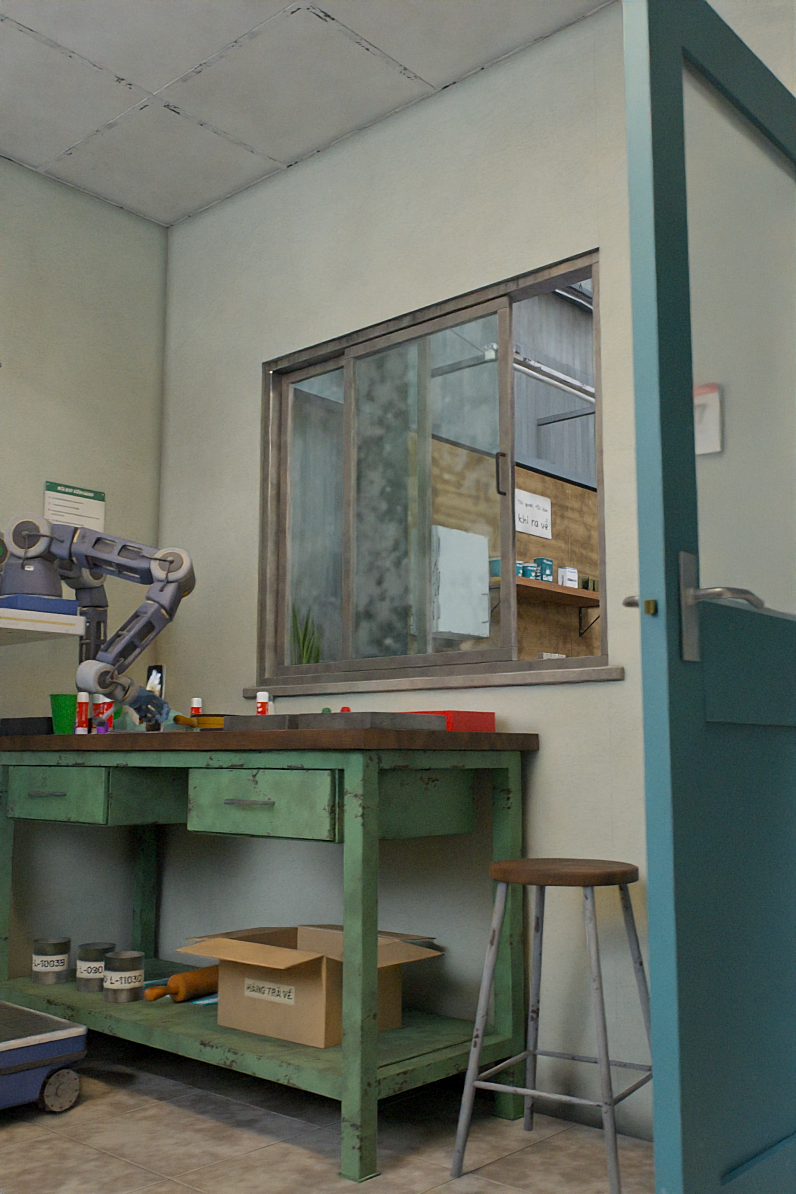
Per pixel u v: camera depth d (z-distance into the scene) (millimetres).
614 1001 2436
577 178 2731
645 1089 2367
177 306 3788
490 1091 2625
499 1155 2263
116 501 3611
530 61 2868
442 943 2763
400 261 3105
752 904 1651
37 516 2708
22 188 3456
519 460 5341
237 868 3293
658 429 1540
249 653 3357
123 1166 2198
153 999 2734
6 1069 2412
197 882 3407
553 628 5428
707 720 1568
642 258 1585
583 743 2555
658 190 1599
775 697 1744
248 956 2427
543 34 2831
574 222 2723
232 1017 2570
